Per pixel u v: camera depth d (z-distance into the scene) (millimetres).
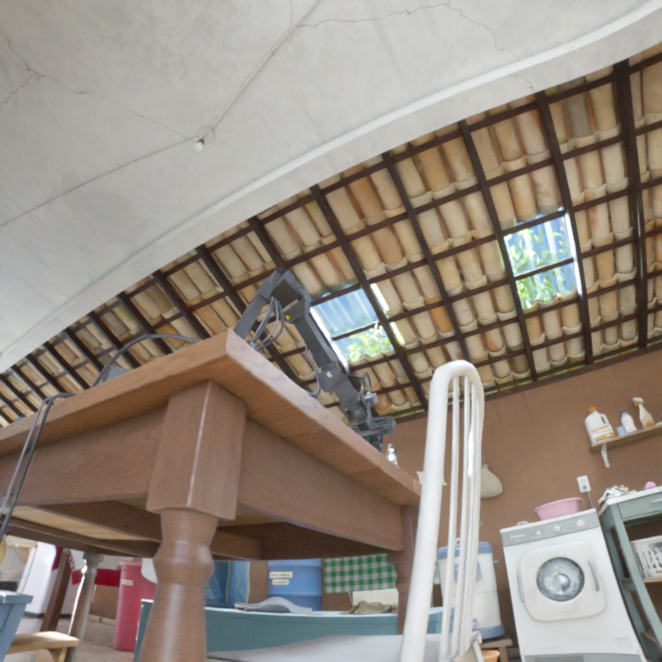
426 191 2533
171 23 1522
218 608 1249
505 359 3186
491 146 2224
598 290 2662
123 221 2497
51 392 4546
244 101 1894
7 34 1491
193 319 3308
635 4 1432
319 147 2123
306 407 503
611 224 2426
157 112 1900
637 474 2309
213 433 401
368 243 2772
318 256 2868
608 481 2397
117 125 1932
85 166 2121
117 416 510
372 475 719
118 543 1134
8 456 689
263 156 2175
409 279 2901
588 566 1737
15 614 794
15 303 3119
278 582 2730
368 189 2523
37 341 3417
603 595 1626
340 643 635
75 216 2422
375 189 2576
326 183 2506
